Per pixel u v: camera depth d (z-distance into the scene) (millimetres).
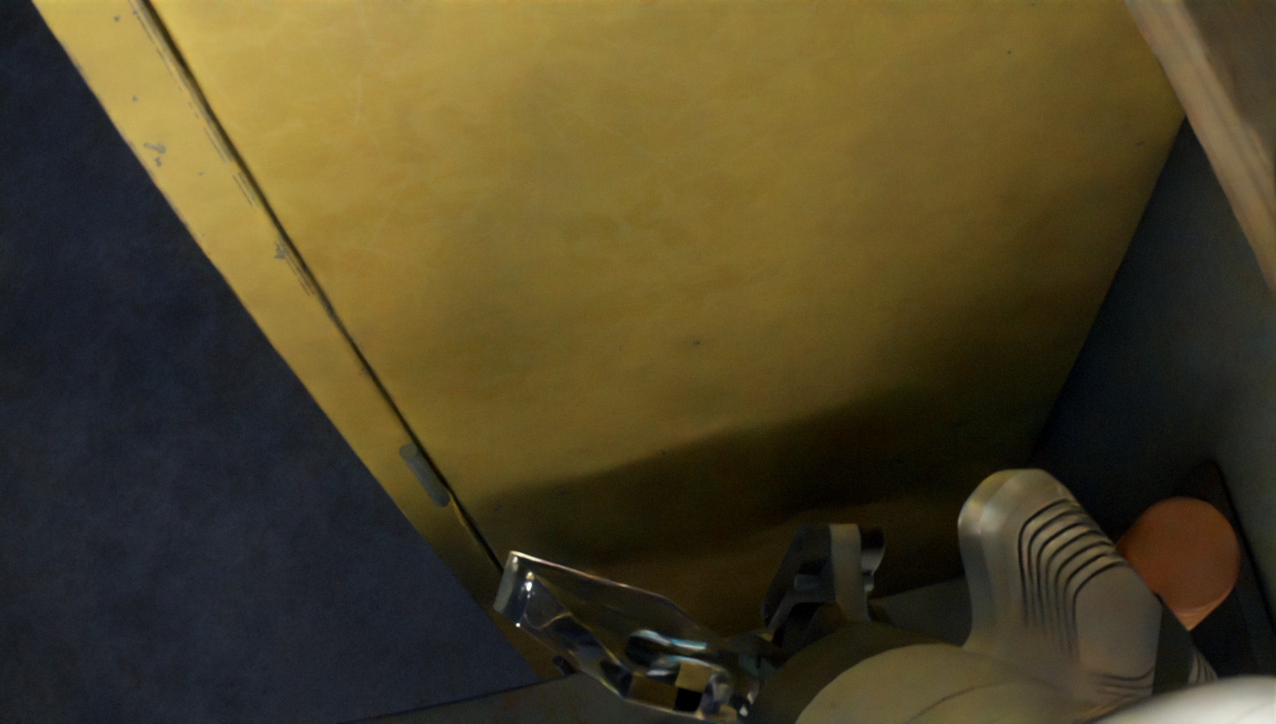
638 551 1065
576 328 700
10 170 2166
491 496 885
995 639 284
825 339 785
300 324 628
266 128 491
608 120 543
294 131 498
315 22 446
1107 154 661
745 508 1030
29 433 1921
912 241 700
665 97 538
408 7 452
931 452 1019
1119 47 573
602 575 1102
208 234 543
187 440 1894
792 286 714
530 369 730
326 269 591
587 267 646
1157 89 613
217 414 1909
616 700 793
